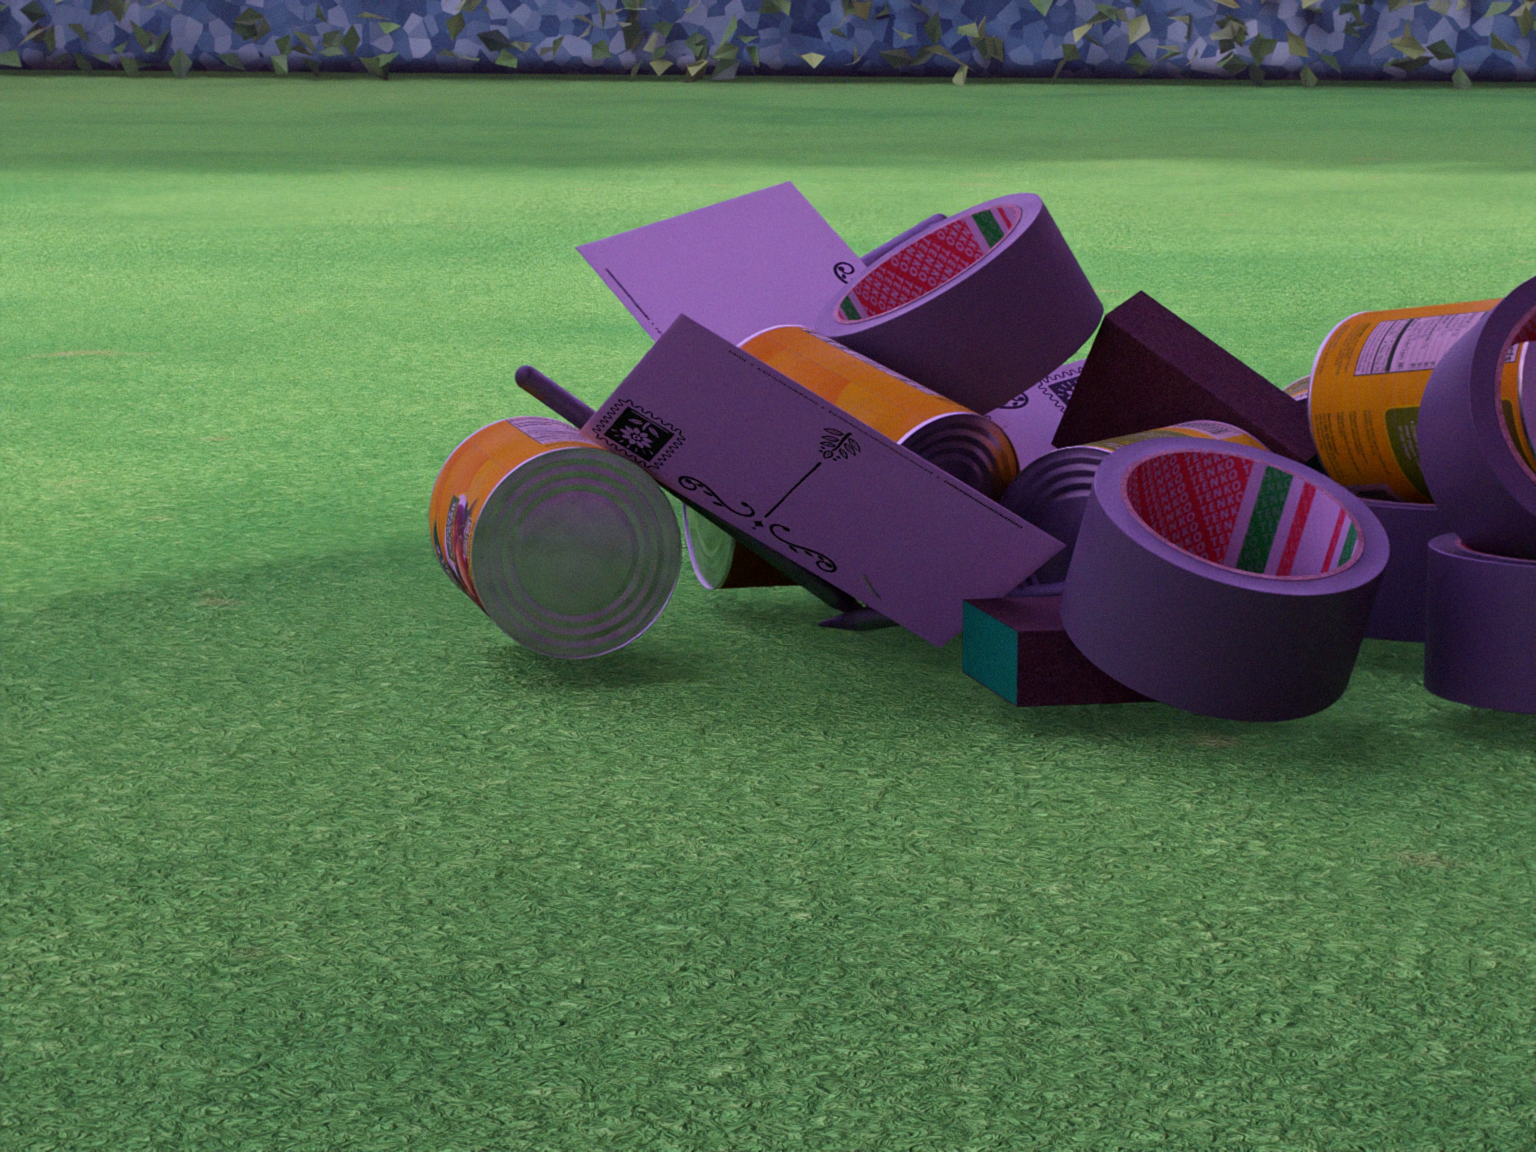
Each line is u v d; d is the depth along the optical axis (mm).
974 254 1558
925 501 1355
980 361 1483
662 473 1413
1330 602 1277
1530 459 1415
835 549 1408
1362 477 1479
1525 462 1418
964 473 1428
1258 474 1345
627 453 1411
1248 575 1274
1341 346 1483
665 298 1580
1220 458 1343
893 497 1362
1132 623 1288
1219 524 1357
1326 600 1276
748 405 1350
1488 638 1316
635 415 1387
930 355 1484
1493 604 1313
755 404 1348
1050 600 1384
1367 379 1464
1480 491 1316
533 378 1446
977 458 1429
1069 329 1496
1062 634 1324
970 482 1431
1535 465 1416
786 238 1621
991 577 1380
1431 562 1344
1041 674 1324
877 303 1556
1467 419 1309
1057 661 1325
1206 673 1283
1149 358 1508
